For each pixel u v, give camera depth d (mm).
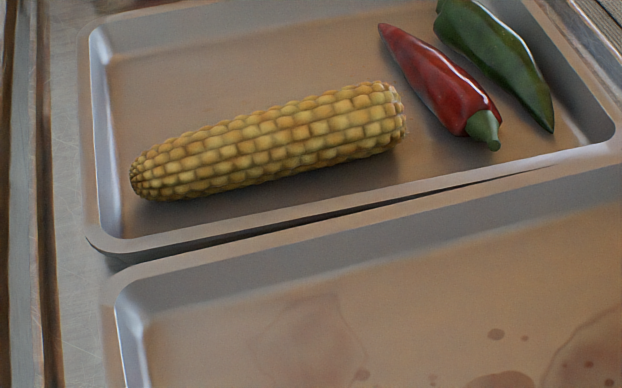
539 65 595
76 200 522
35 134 538
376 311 452
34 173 510
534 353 428
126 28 613
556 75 573
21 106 661
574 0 2152
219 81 600
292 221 460
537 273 466
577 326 439
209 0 622
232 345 438
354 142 508
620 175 491
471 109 520
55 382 422
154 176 488
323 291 462
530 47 605
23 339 498
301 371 426
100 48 609
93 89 554
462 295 457
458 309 451
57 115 584
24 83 696
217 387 420
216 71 609
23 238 567
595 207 498
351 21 650
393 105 509
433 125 559
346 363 428
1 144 555
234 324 448
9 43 655
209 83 599
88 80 556
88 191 479
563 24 646
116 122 571
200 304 453
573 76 552
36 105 562
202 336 443
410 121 563
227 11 626
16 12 716
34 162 517
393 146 523
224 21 630
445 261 475
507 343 433
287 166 502
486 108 523
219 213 507
